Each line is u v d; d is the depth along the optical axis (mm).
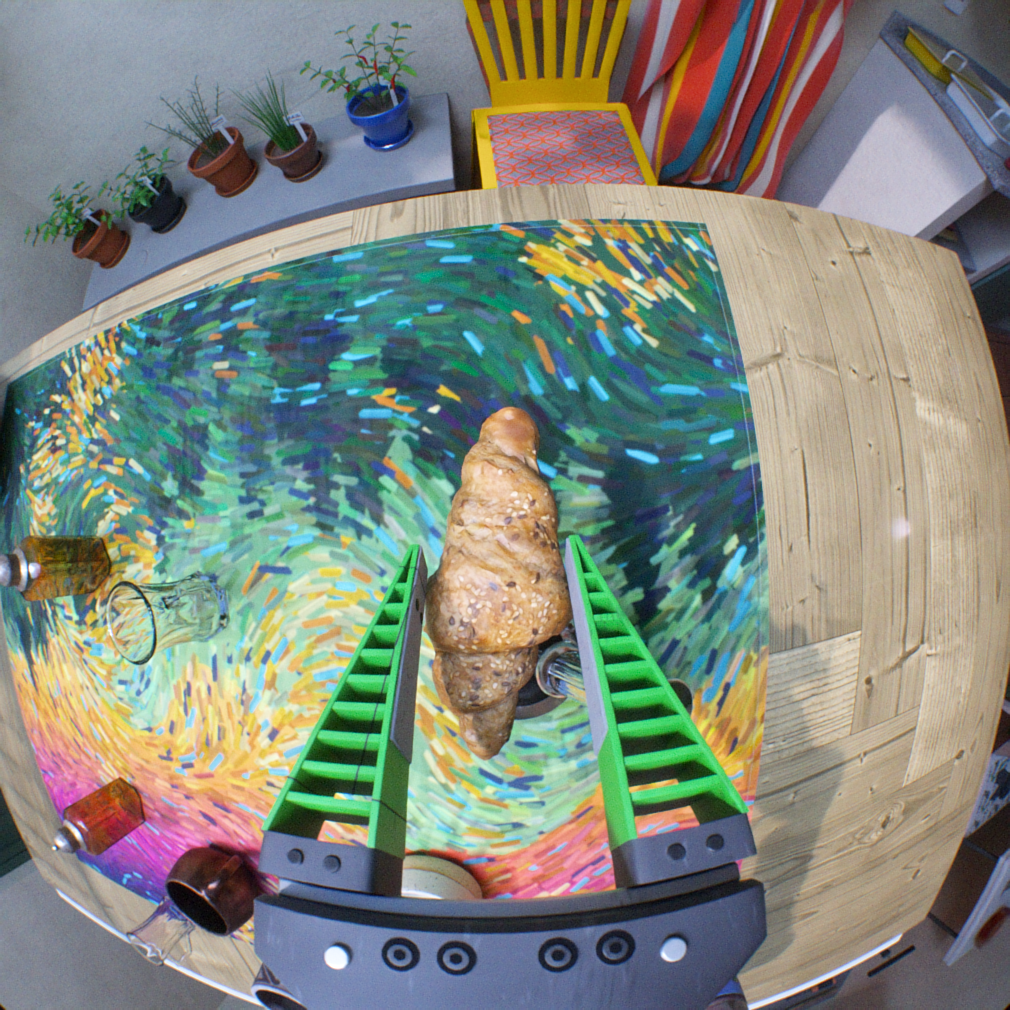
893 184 691
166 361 366
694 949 51
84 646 352
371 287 357
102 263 865
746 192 1063
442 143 856
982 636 302
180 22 397
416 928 60
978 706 295
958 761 291
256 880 325
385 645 144
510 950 56
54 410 375
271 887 324
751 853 70
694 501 333
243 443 354
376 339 353
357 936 57
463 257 355
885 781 300
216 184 813
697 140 888
